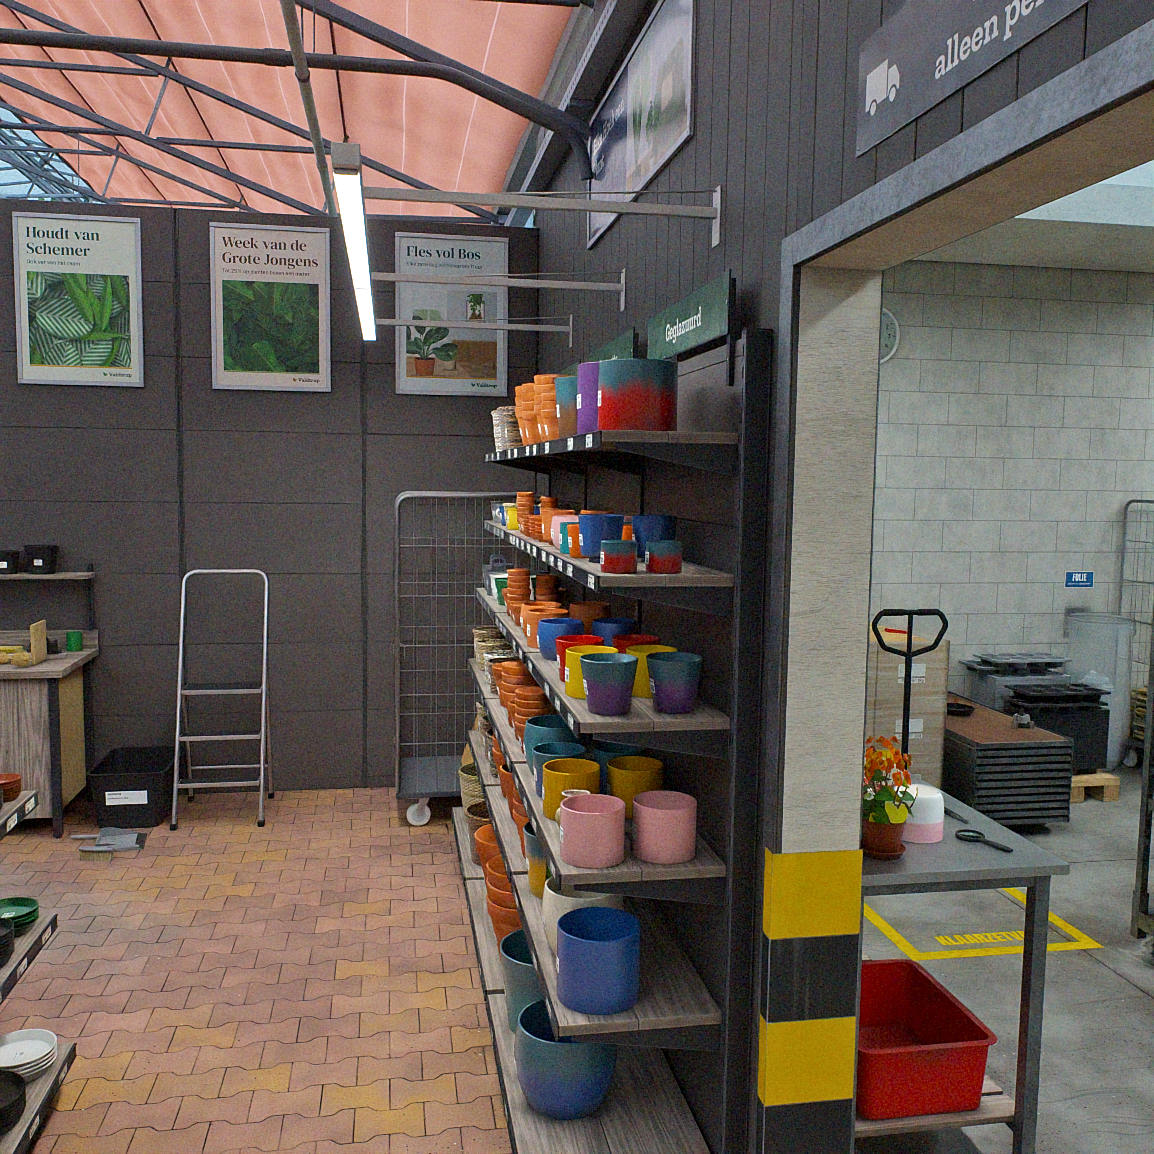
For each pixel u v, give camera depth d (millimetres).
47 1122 3017
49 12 7927
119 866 4973
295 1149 2912
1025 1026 2721
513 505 4575
